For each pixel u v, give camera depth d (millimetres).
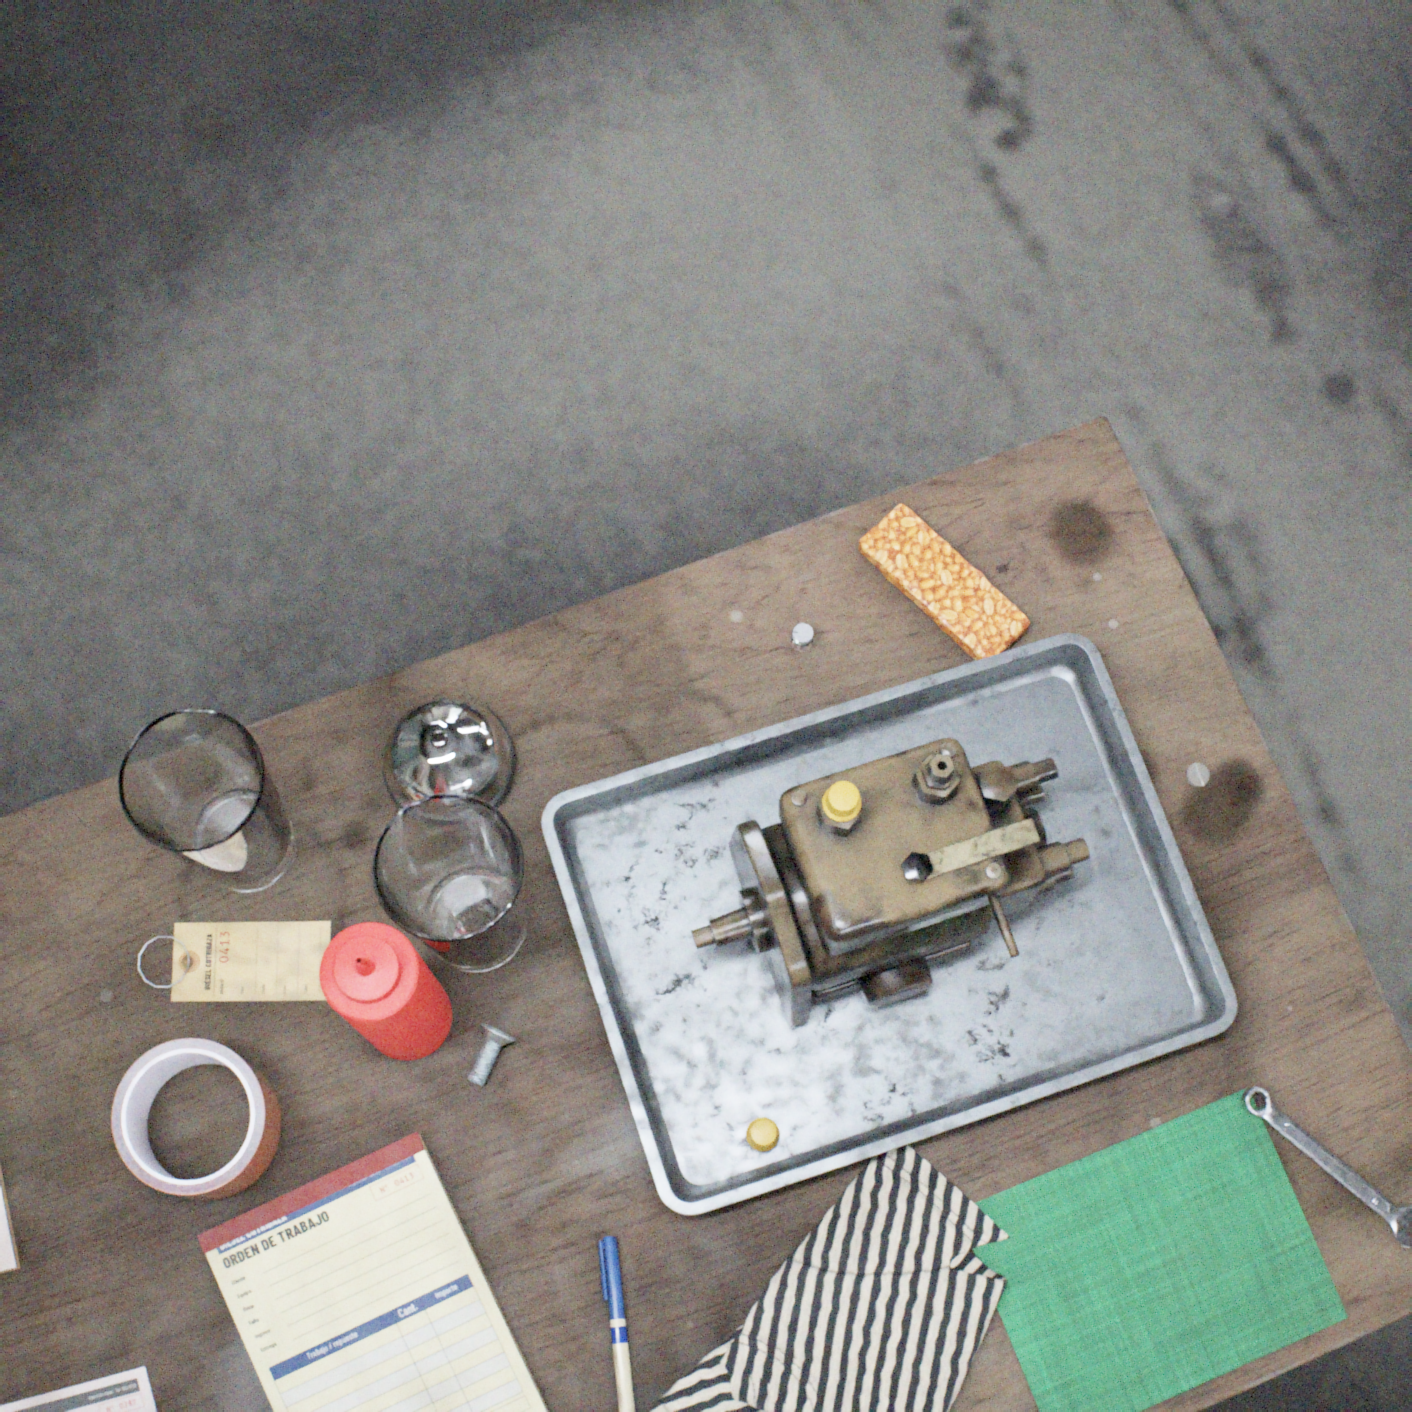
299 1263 1192
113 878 1277
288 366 2443
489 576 2358
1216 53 2586
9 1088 1236
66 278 2483
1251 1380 1180
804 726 1277
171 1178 1194
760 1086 1236
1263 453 2407
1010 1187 1218
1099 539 1348
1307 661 2325
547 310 2465
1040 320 2461
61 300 2474
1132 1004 1251
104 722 2304
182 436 2415
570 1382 1183
